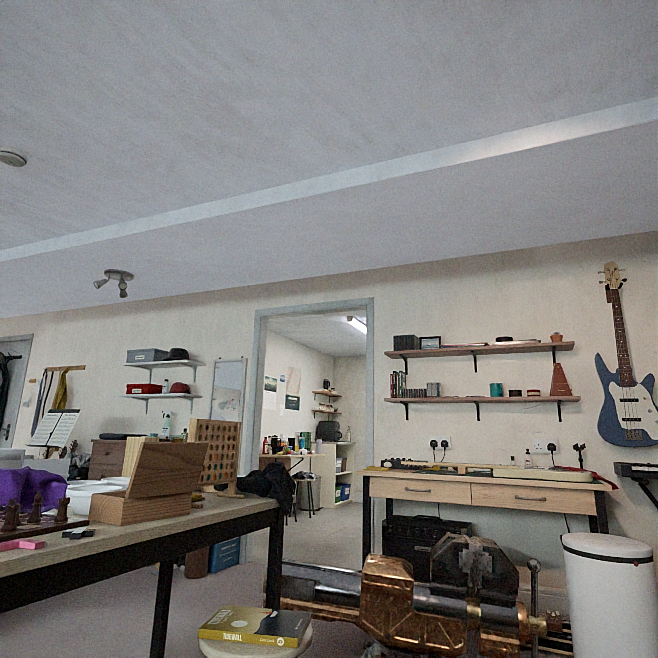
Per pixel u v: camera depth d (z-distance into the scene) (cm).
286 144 184.1
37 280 332.2
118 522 105.7
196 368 409.4
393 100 158.8
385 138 178.8
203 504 140.5
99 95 160.3
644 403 253.3
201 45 138.5
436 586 188.6
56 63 147.0
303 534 452.6
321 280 376.5
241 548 347.9
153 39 137.0
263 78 150.5
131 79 152.6
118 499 107.5
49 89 158.2
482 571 182.4
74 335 489.4
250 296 403.3
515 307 307.5
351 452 707.5
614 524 257.9
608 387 262.6
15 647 205.2
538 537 271.4
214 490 169.5
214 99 160.5
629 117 156.5
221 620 119.7
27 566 79.5
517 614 178.8
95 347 471.3
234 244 260.2
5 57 145.4
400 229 236.3
